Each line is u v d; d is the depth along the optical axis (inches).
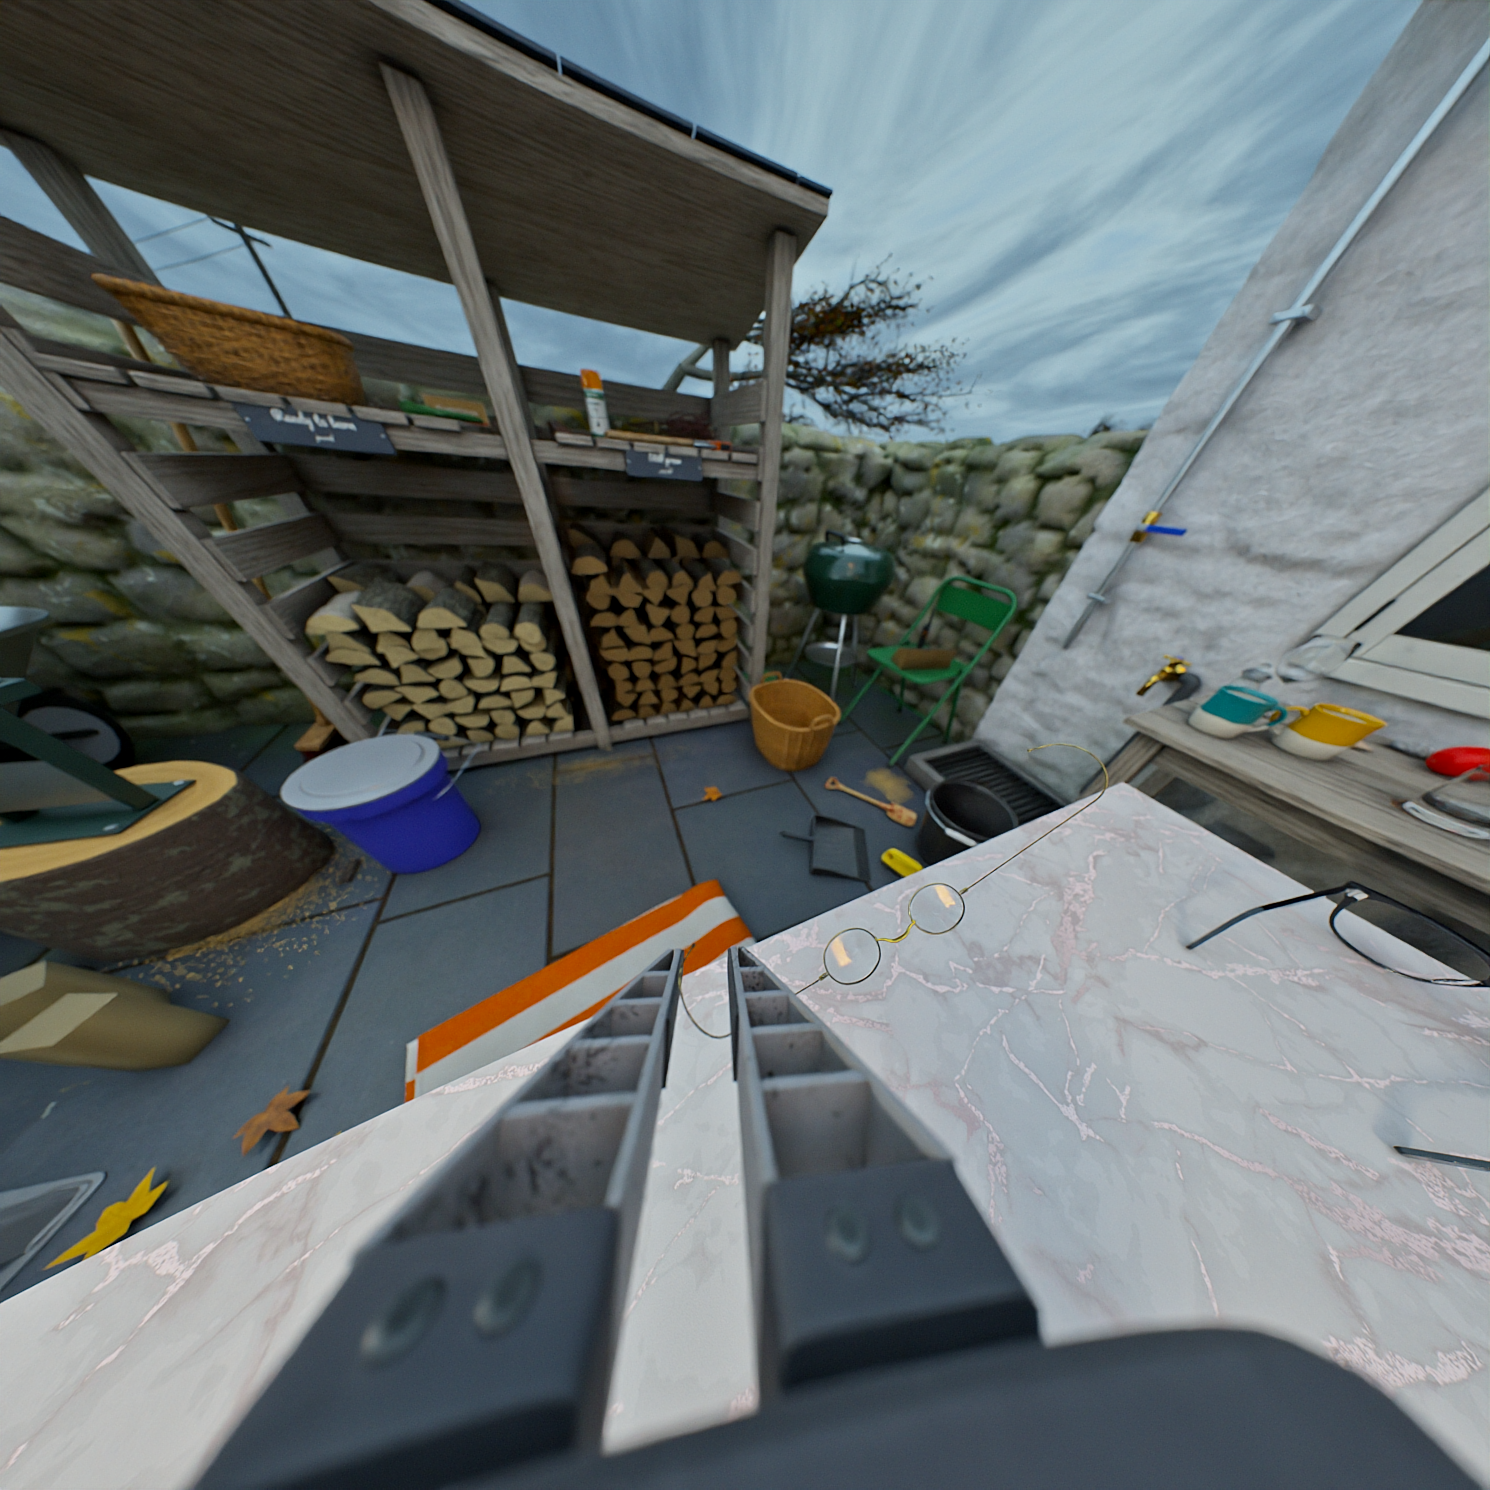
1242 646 40.19
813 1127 2.37
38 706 47.91
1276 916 11.99
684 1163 6.78
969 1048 8.49
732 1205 6.45
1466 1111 8.56
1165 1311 6.09
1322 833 25.86
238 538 37.43
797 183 33.93
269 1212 6.14
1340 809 24.47
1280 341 34.17
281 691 62.43
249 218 37.50
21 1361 5.32
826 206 35.01
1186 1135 7.69
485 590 54.25
